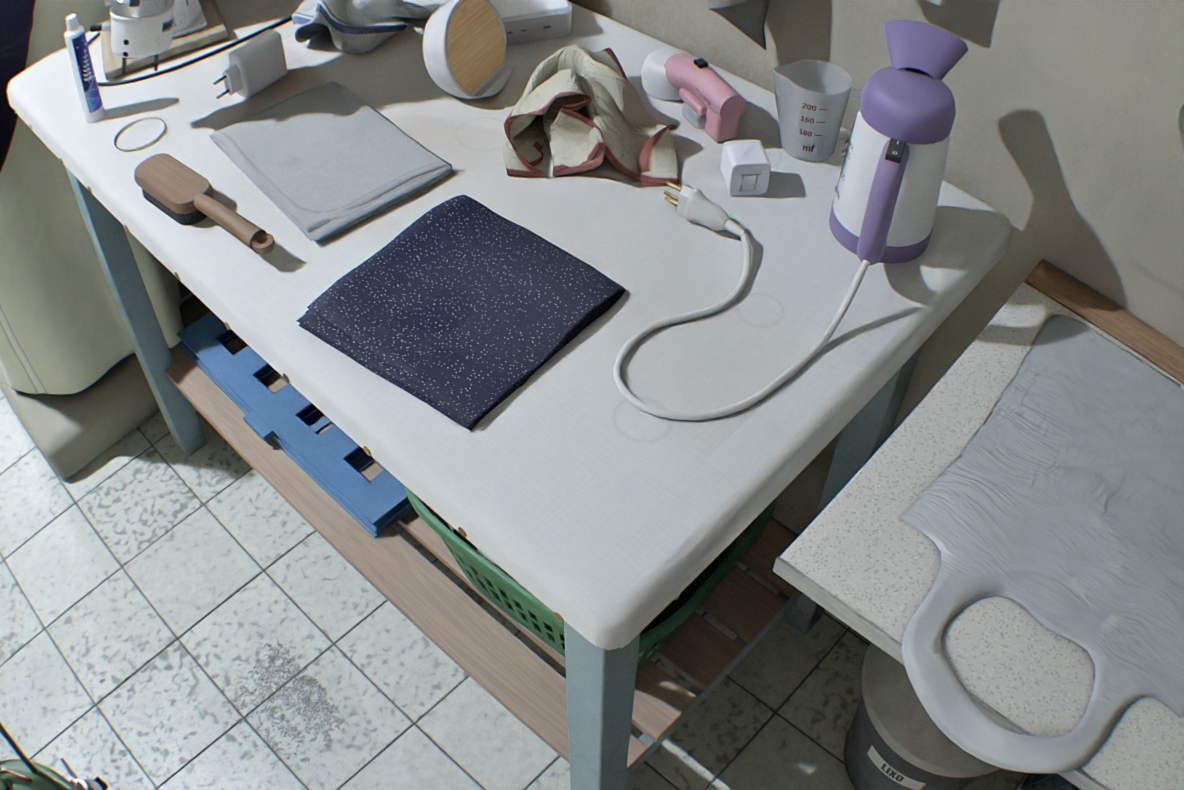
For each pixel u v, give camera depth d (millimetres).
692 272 927
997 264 1072
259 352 898
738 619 1382
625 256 940
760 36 1097
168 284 1751
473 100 1111
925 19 957
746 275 916
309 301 896
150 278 1702
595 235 959
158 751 1437
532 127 1060
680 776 1456
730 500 765
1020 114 943
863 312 899
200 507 1754
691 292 910
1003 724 687
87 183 1064
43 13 1296
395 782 1436
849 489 822
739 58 1166
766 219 980
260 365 1625
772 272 930
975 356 922
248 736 1470
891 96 833
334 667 1560
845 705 1532
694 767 1466
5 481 1768
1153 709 680
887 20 990
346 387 831
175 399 1721
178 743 1451
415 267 913
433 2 1273
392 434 801
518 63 1165
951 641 729
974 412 877
